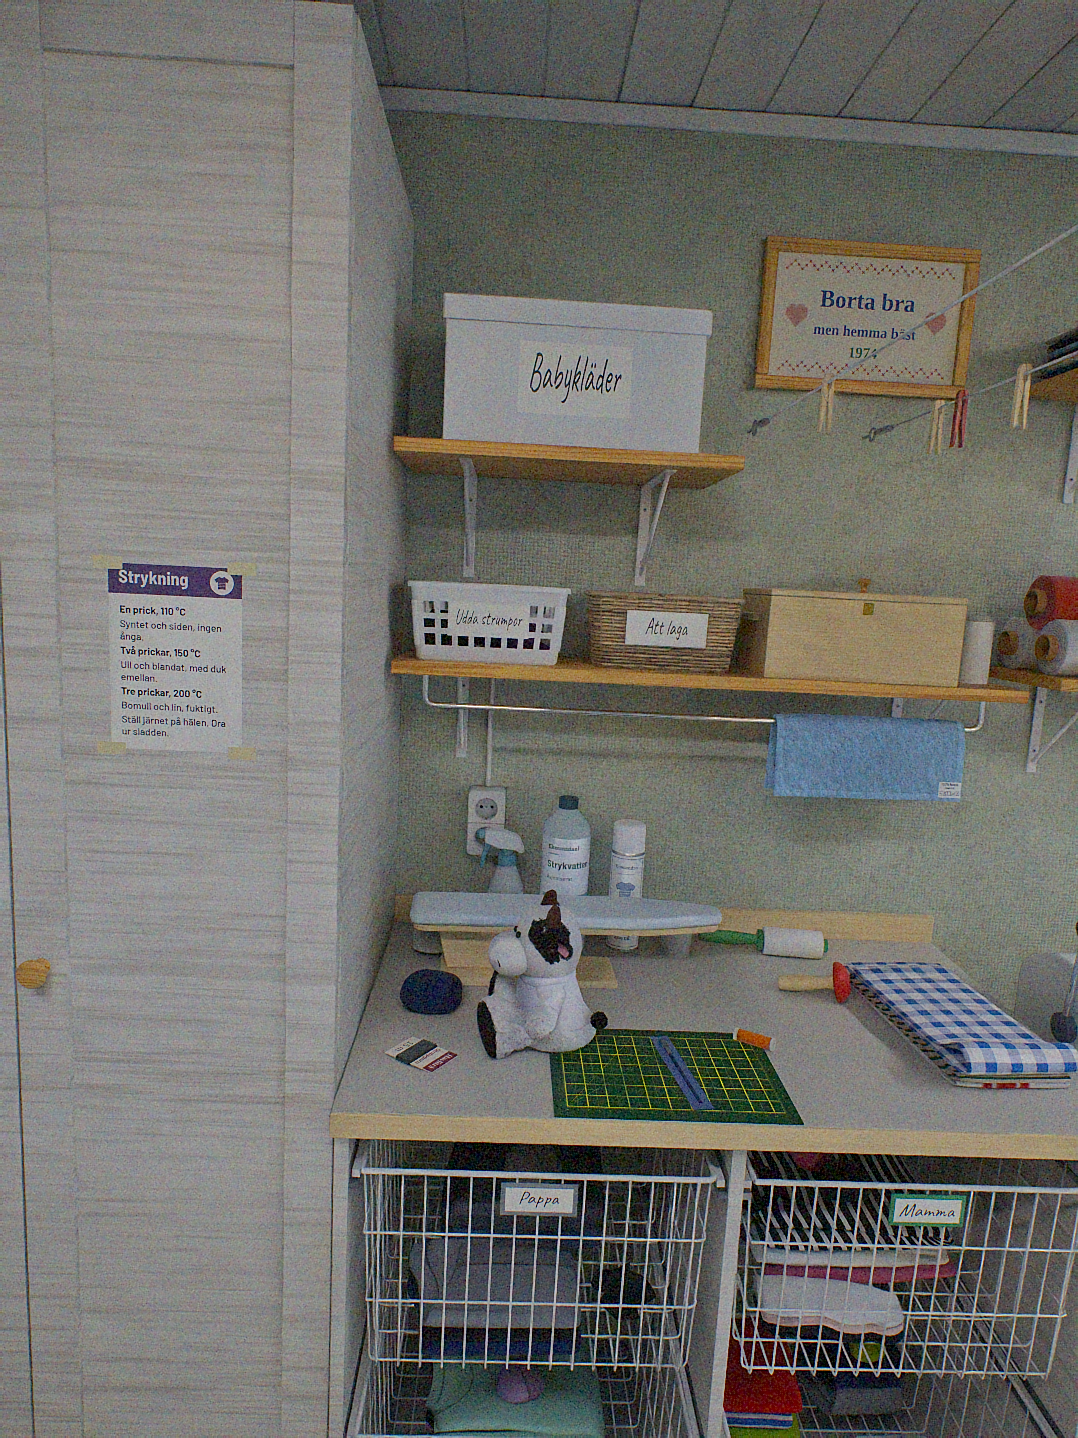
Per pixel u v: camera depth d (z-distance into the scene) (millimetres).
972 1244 1486
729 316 1545
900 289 1534
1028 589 1631
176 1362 1179
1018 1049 1196
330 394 991
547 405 1305
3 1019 1092
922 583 1624
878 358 1550
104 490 1008
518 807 1668
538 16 1270
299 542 1015
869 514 1603
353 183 978
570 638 1622
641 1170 1780
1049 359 1554
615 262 1526
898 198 1523
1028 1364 1211
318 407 993
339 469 1004
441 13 1275
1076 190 1529
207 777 1061
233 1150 1135
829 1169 1447
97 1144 1129
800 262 1523
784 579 1617
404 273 1412
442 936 1457
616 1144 1090
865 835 1694
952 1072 1213
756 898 1708
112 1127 1126
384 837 1485
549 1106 1113
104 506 1011
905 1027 1324
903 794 1450
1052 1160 1288
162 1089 1120
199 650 1038
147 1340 1173
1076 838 1706
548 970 1220
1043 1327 1291
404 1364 1798
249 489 1012
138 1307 1165
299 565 1019
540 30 1303
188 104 950
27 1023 1094
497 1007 1211
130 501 1011
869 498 1599
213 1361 1180
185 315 982
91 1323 1167
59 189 960
